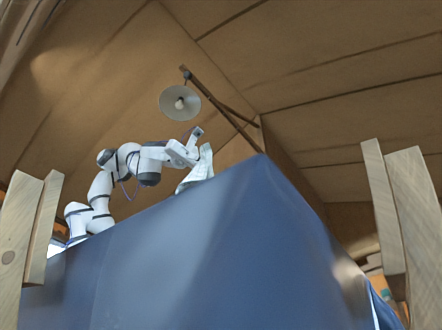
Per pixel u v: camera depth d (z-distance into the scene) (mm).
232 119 2308
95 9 1995
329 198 4576
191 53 2571
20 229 345
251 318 74
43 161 2573
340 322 87
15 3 964
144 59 2433
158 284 244
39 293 450
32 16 1423
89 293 305
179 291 222
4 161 2376
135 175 1008
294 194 270
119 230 354
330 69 2254
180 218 277
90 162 2818
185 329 78
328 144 3241
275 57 2366
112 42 2221
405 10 1466
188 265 236
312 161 3731
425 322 203
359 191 3984
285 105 2931
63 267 428
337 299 103
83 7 1942
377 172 333
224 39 2384
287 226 140
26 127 2300
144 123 2804
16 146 2354
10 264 304
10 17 1019
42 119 2335
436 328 191
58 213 3014
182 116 1735
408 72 1916
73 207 970
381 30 1701
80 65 2219
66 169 2749
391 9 1516
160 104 1642
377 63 1983
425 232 263
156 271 253
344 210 4415
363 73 2144
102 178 1165
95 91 2417
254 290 88
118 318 246
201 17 2222
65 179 2812
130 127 2771
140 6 2132
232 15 2115
